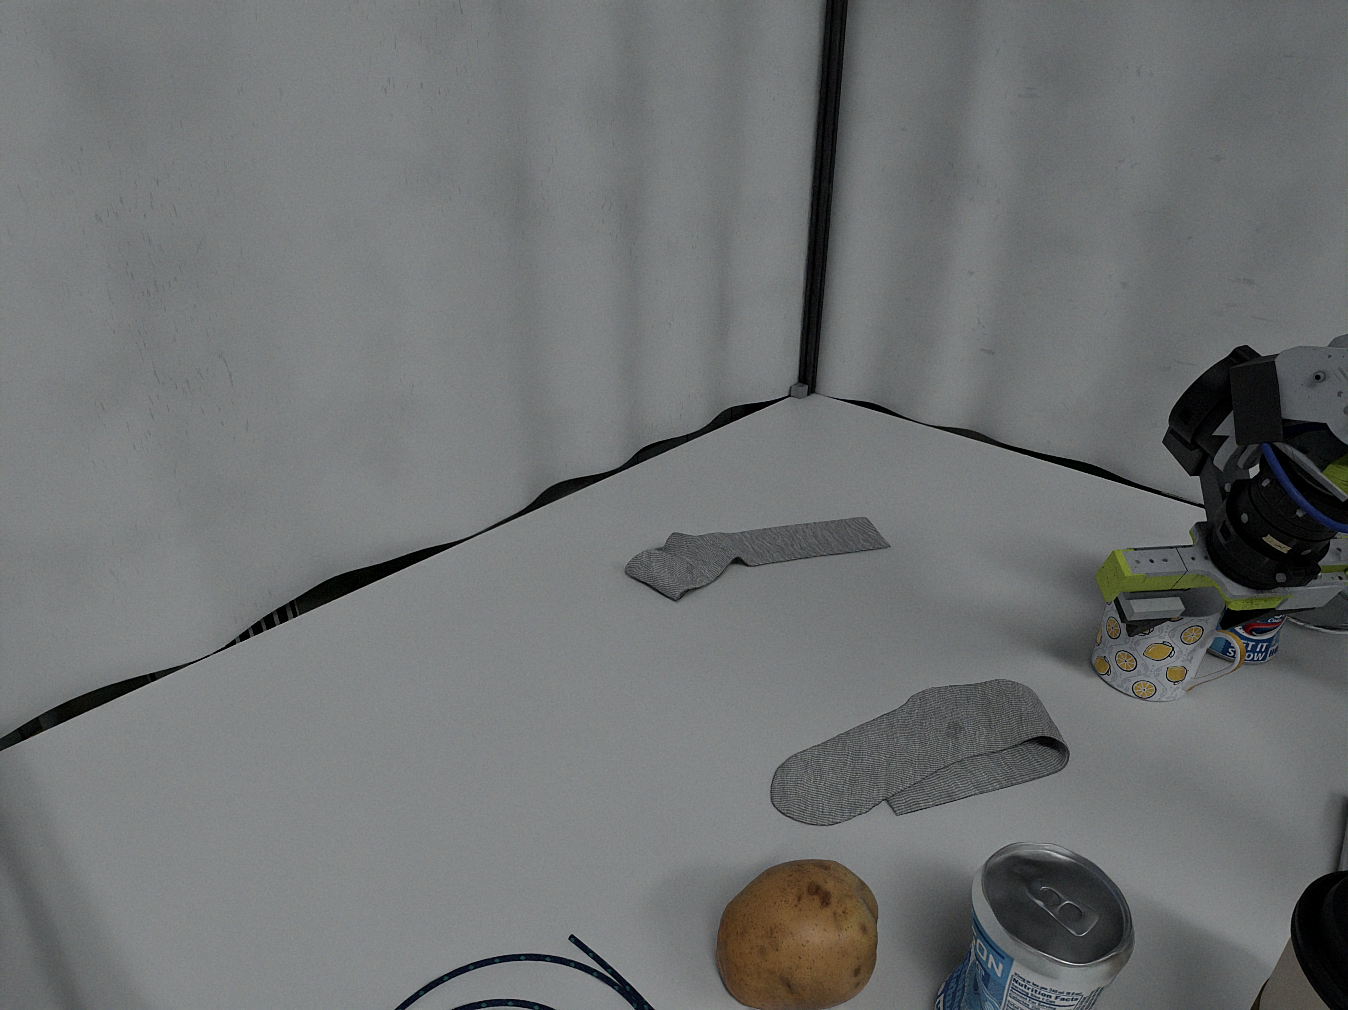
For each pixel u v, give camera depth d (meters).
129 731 0.583
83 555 0.581
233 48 0.558
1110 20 0.818
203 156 0.564
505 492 0.866
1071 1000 0.324
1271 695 0.627
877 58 1.001
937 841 0.508
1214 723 0.599
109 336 0.540
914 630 0.706
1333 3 0.689
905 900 0.470
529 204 0.790
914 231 1.057
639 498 0.922
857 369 1.185
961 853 0.499
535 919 0.458
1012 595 0.754
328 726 0.594
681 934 0.451
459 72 0.675
